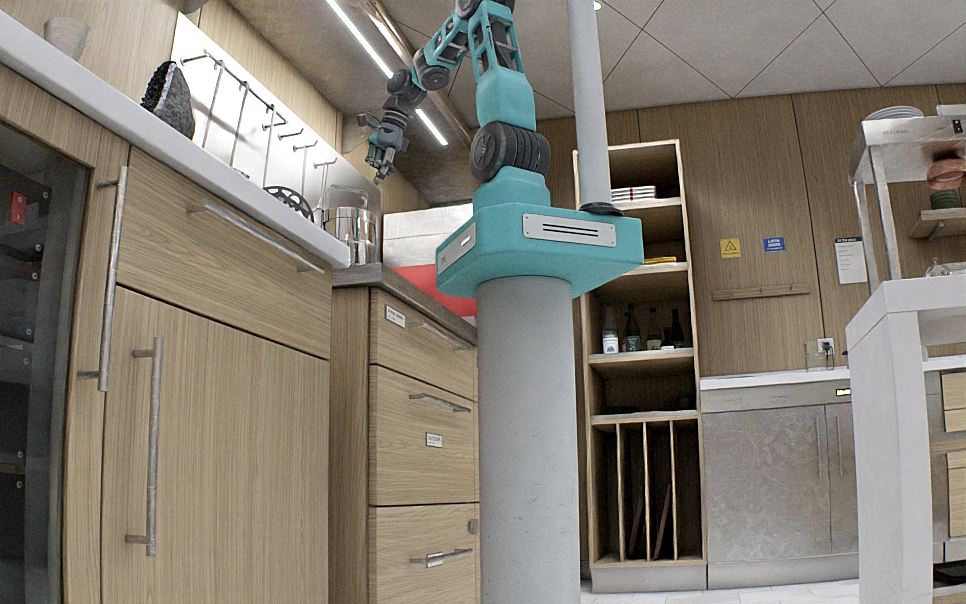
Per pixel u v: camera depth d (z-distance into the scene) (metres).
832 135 4.174
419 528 1.756
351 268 1.643
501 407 1.335
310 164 2.719
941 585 1.776
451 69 1.796
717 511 3.323
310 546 1.309
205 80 2.117
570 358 1.383
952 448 1.694
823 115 4.213
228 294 1.146
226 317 1.136
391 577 1.577
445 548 1.914
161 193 1.005
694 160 4.378
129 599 0.861
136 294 0.943
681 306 4.201
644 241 4.298
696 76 4.159
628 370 3.938
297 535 1.272
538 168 1.480
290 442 1.283
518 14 3.619
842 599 2.633
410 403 1.772
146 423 0.938
